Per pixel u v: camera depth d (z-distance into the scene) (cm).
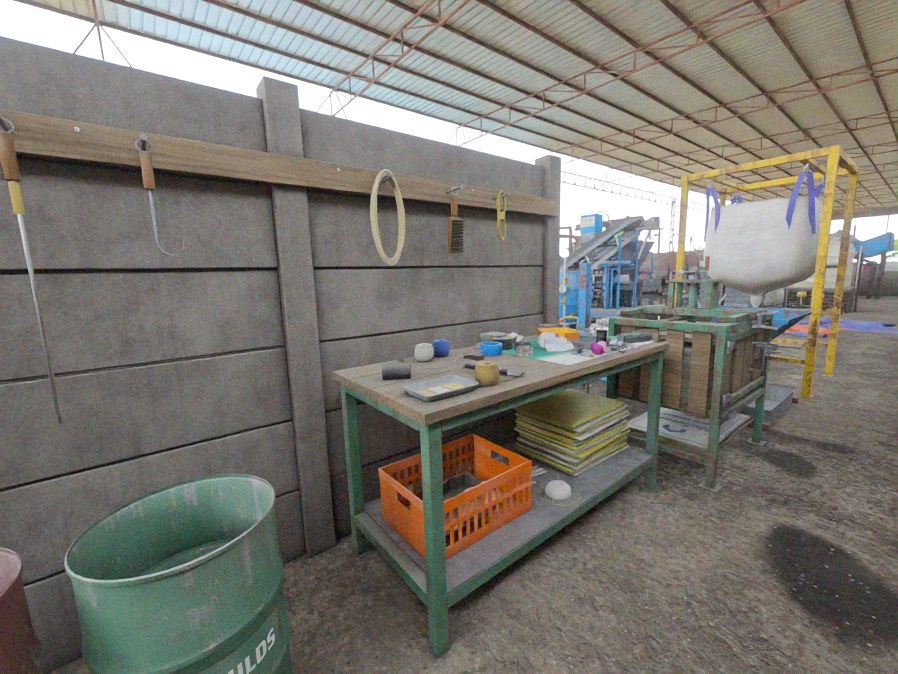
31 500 111.8
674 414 262.8
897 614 129.7
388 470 154.8
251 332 143.9
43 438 112.0
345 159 158.5
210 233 131.6
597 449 190.2
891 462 228.8
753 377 241.1
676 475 220.8
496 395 120.1
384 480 149.6
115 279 118.6
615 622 129.5
